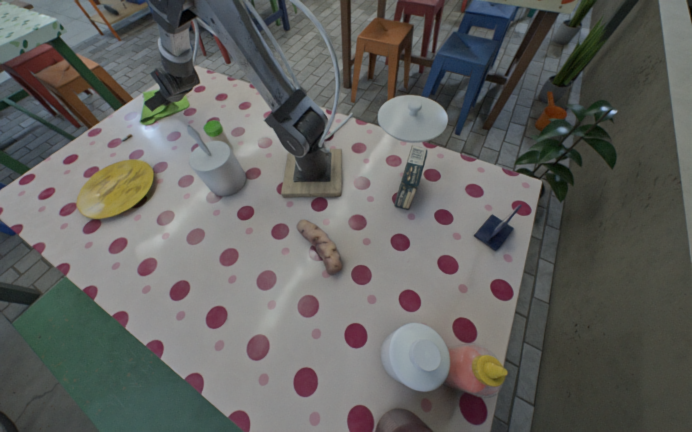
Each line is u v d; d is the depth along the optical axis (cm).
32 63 162.8
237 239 54.5
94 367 69.8
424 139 41.8
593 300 89.9
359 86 201.3
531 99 182.9
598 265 94.9
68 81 145.0
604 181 113.2
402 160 63.5
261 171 64.0
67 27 286.4
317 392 39.8
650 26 133.4
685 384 55.7
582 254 105.9
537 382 98.2
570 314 97.5
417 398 38.8
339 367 41.4
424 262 49.7
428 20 177.1
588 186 123.2
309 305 46.7
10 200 63.4
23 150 183.3
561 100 180.5
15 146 185.5
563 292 106.8
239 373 41.7
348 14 157.5
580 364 83.4
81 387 67.5
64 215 60.2
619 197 100.0
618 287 82.6
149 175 63.6
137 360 70.1
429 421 37.3
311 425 37.8
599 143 90.6
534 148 102.2
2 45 109.2
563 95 183.1
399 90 196.4
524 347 104.3
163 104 69.5
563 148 97.6
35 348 73.1
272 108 46.0
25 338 74.6
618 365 71.5
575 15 202.0
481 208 55.2
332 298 47.1
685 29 120.9
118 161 68.5
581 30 227.0
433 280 47.8
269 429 37.8
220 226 56.4
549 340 102.1
